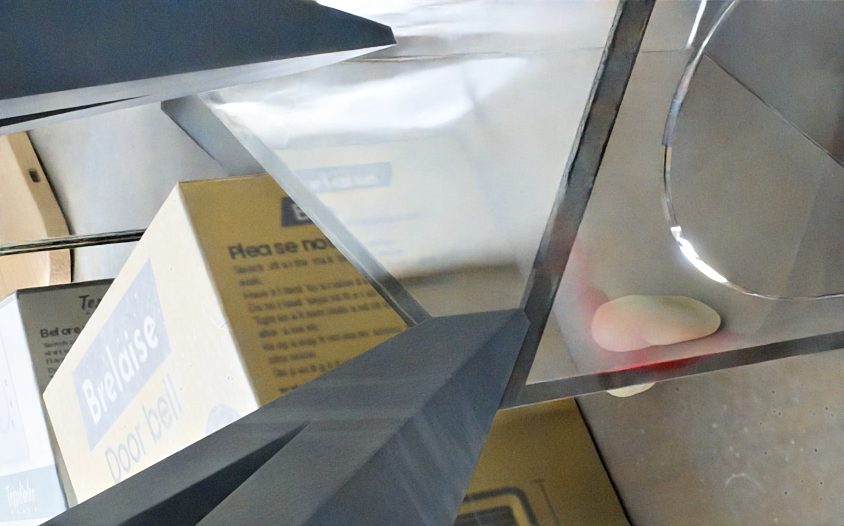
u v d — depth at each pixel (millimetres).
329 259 272
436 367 108
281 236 271
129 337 303
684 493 254
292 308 265
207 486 103
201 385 274
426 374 108
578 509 265
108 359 317
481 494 260
